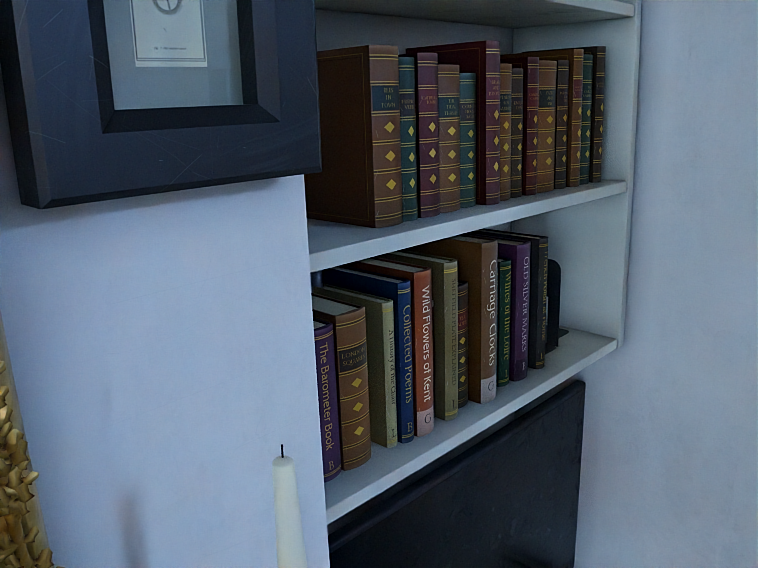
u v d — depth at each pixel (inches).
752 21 39.81
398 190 32.18
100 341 16.83
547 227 51.83
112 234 16.62
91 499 17.29
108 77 14.43
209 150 16.29
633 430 51.60
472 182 36.85
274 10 16.91
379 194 31.38
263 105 17.46
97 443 17.19
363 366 32.50
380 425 35.03
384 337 33.42
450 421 37.73
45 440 16.18
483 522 43.93
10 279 15.02
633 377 50.69
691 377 47.43
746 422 45.26
